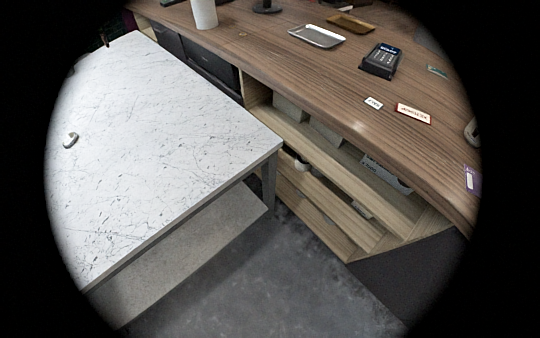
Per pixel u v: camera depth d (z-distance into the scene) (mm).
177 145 591
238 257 1126
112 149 593
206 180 522
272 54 591
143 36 1098
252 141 591
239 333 917
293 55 585
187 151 577
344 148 734
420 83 510
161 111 680
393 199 617
